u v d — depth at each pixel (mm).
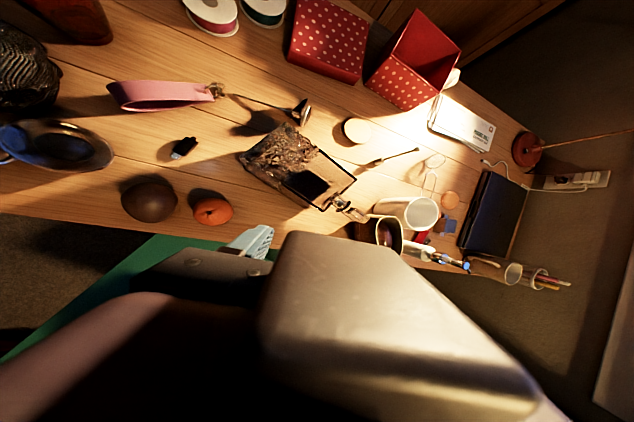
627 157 475
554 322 482
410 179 434
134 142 256
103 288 358
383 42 382
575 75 627
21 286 740
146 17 251
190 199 284
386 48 345
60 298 782
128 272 370
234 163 301
